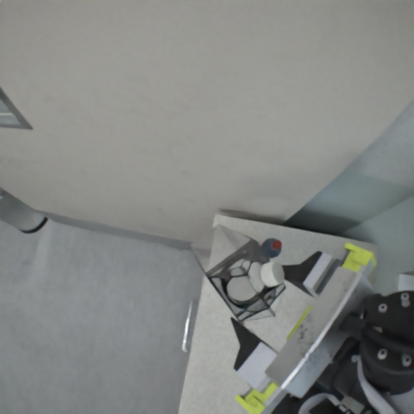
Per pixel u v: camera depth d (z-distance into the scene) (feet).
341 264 0.914
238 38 0.836
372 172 1.802
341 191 2.195
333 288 0.633
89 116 1.442
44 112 1.445
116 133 1.584
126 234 4.750
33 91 1.250
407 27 0.578
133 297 4.902
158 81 1.111
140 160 1.885
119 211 3.333
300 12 0.679
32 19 0.782
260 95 1.089
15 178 2.812
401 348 0.433
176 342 4.738
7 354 4.461
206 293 2.236
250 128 1.324
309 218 2.960
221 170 1.818
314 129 1.221
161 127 1.453
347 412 1.395
